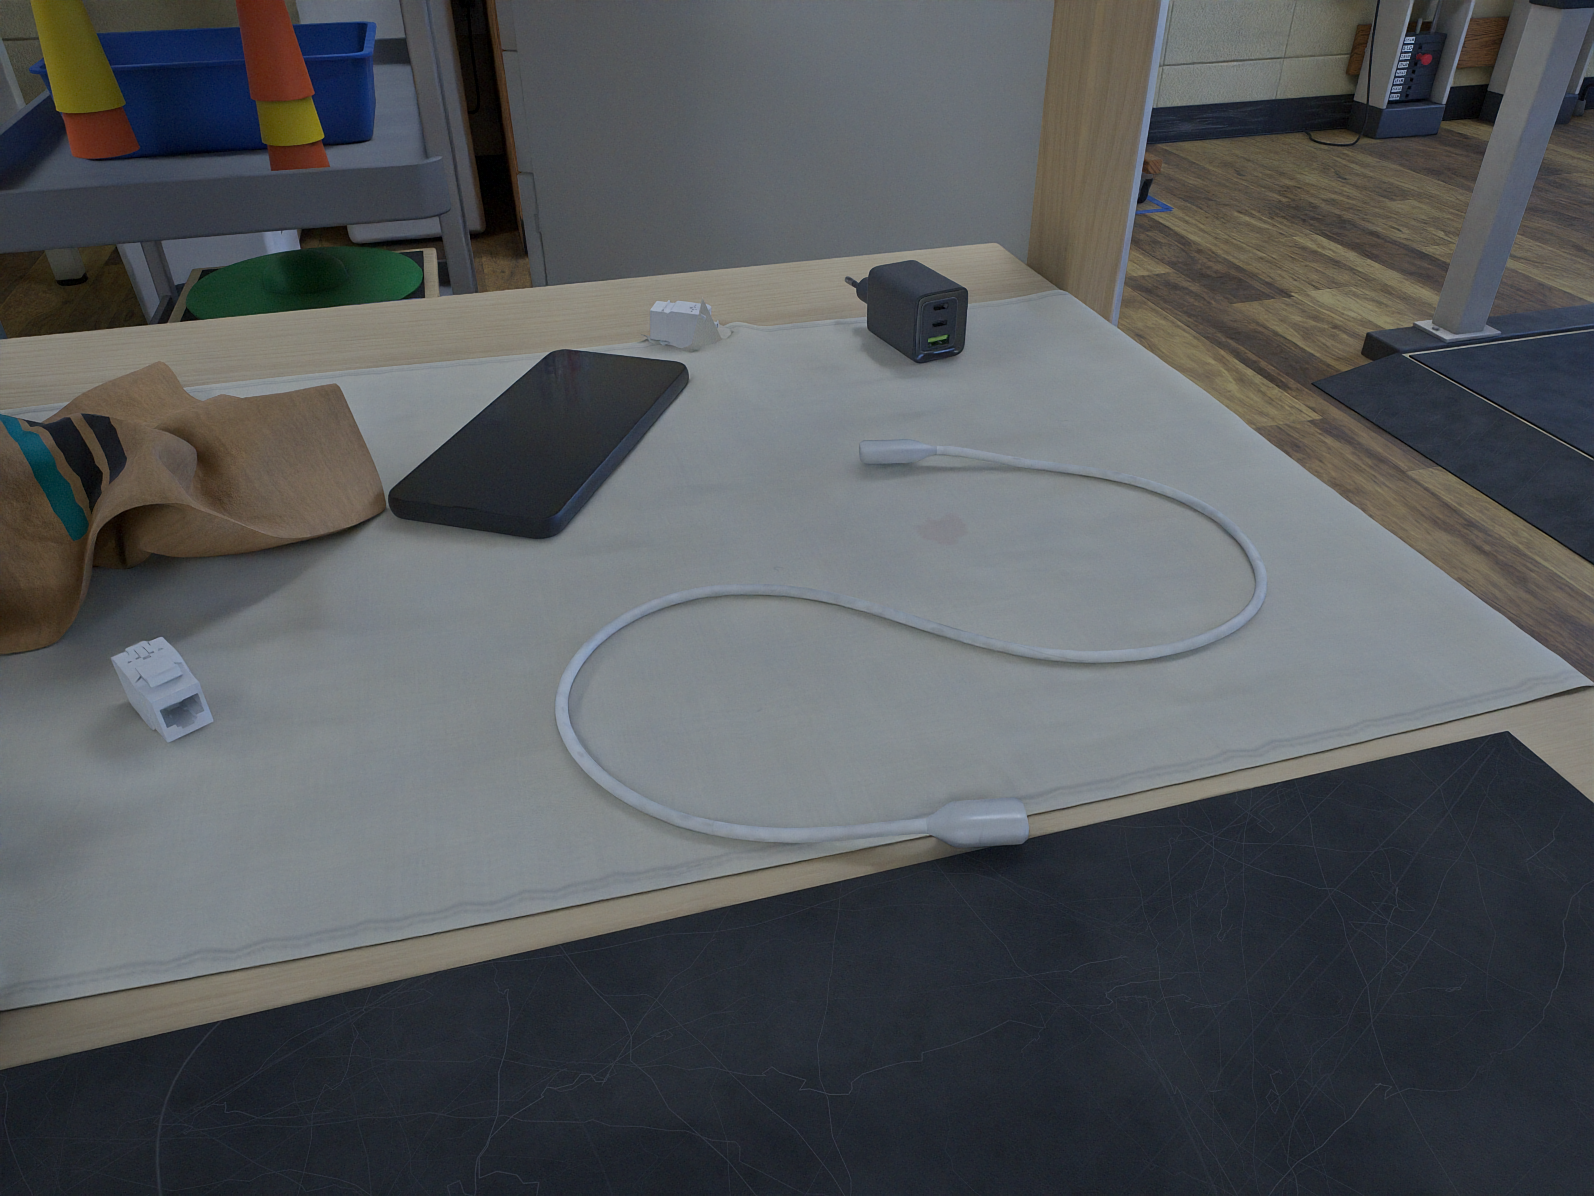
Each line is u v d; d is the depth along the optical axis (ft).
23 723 1.224
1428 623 1.363
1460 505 5.548
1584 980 0.947
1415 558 1.476
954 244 3.854
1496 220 6.487
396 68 5.795
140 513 1.353
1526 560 5.145
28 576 1.347
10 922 1.006
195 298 5.546
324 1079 0.877
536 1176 0.814
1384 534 1.526
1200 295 7.916
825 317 2.189
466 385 1.932
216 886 1.039
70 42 3.610
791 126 3.823
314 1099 0.863
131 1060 0.891
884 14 3.542
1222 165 10.737
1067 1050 0.895
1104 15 2.165
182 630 1.361
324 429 1.529
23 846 1.080
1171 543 1.513
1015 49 3.473
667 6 3.746
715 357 1.980
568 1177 0.814
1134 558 1.484
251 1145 0.834
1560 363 6.616
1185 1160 0.822
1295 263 8.456
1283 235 9.002
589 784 1.145
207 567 1.474
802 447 1.742
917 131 3.697
